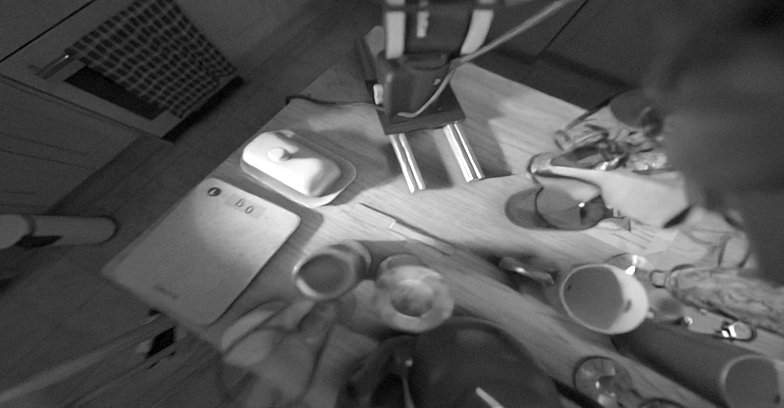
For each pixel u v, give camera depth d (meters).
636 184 0.180
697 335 0.225
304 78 1.239
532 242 0.306
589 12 0.888
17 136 0.733
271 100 1.209
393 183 0.326
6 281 1.007
